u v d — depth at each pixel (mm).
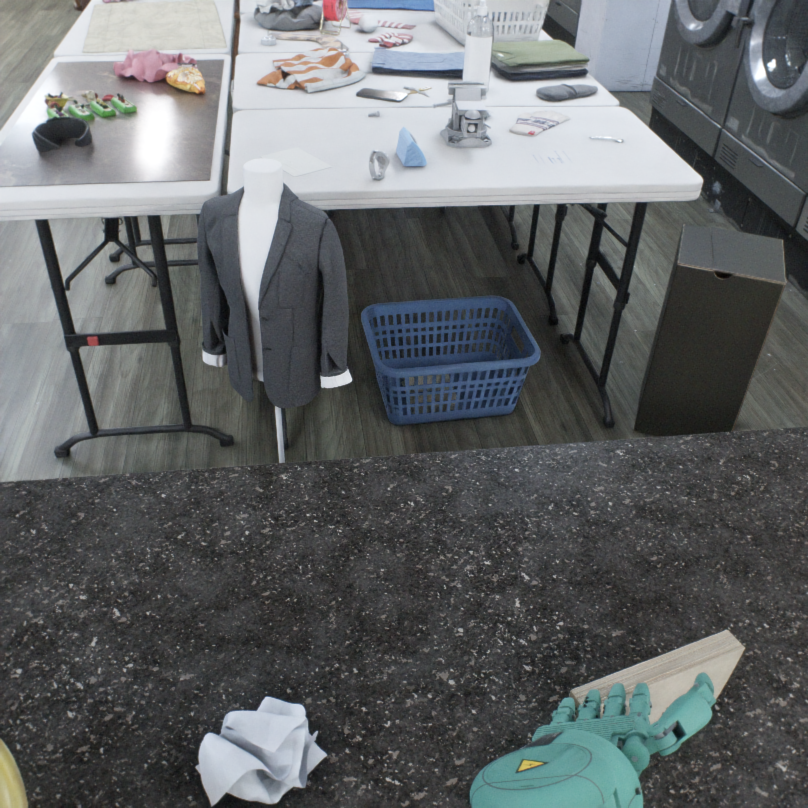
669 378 2471
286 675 835
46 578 921
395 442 2543
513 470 1094
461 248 3590
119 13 3268
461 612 906
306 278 1742
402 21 3334
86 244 3499
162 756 760
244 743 743
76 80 2572
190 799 729
